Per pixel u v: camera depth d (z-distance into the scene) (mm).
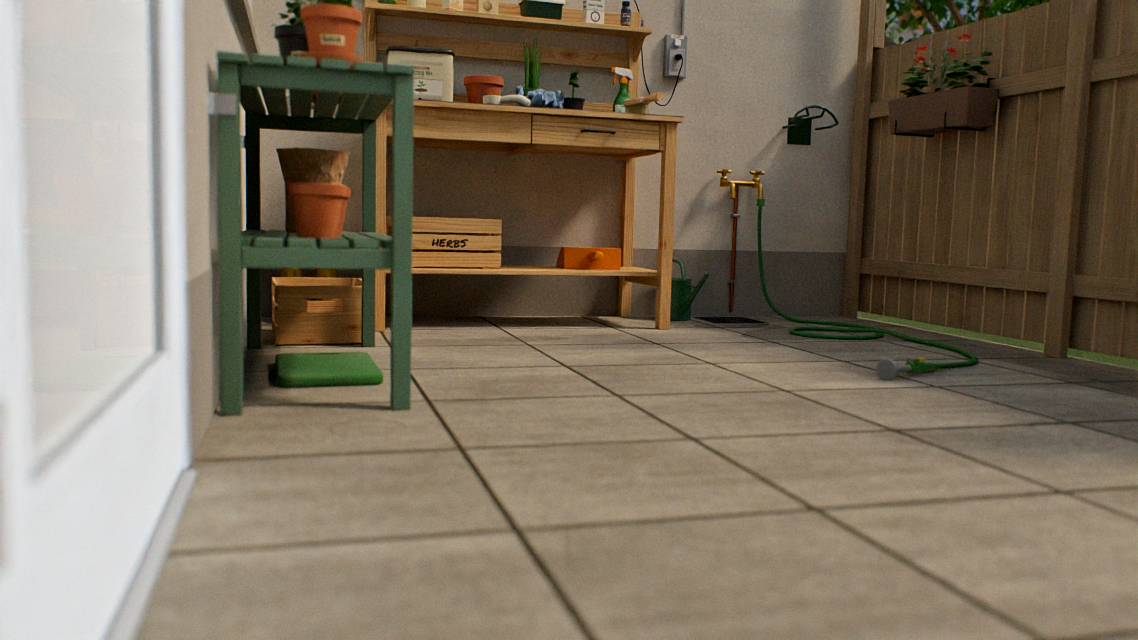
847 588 1074
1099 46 3046
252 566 1090
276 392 2148
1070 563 1176
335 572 1079
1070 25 3073
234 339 1875
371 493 1389
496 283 3946
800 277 4354
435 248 3453
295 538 1188
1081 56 3030
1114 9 2990
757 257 4280
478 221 3493
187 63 1484
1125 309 2953
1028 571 1144
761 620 980
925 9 10065
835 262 4399
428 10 3576
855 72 4324
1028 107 3343
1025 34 3356
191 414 1507
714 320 4043
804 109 4119
